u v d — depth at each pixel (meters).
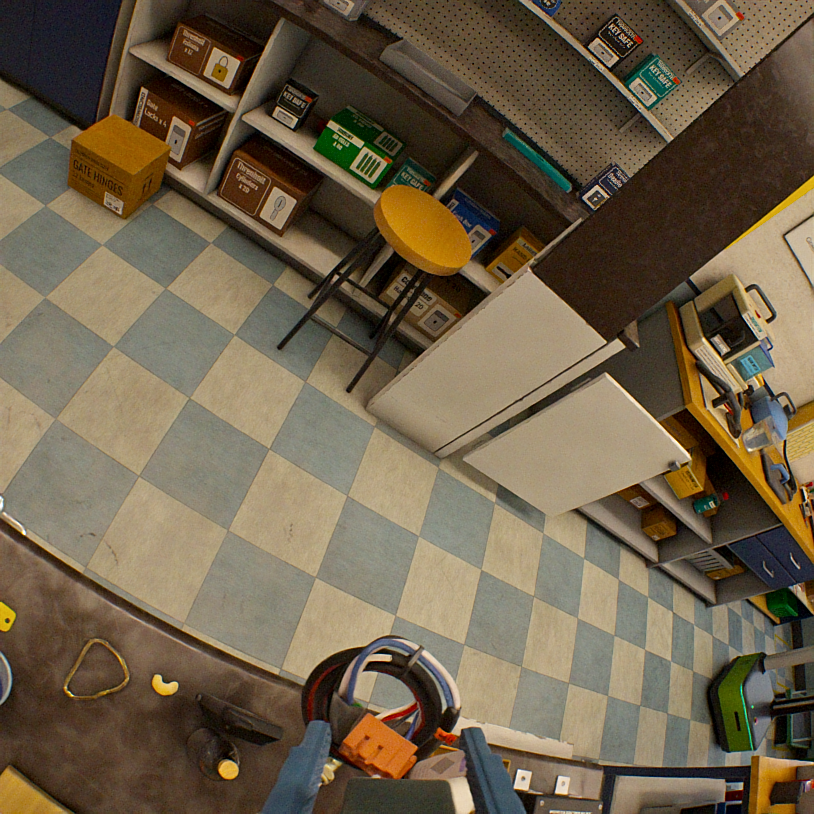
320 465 1.562
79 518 1.061
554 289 1.175
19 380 1.090
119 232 1.467
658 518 2.286
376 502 1.622
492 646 1.616
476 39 1.276
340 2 1.182
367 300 1.878
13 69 1.291
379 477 1.673
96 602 0.370
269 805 0.133
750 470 1.586
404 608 1.498
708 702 2.241
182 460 1.303
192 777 0.341
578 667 1.796
